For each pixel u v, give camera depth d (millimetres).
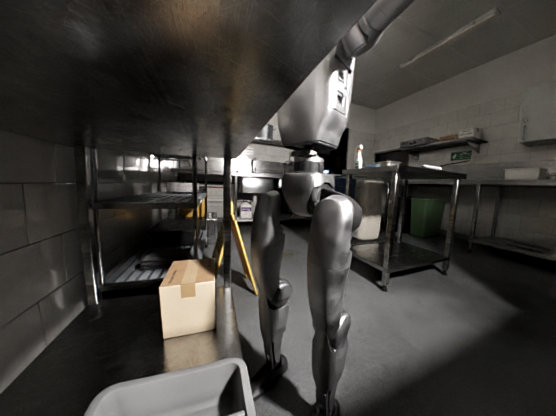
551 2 1595
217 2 129
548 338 879
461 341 885
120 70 212
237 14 139
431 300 1245
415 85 3374
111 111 344
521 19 1826
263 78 231
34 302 557
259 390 623
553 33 1927
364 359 788
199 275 719
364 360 783
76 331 626
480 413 566
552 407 565
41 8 123
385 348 847
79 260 790
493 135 2549
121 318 718
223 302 878
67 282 713
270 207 566
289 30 154
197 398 438
